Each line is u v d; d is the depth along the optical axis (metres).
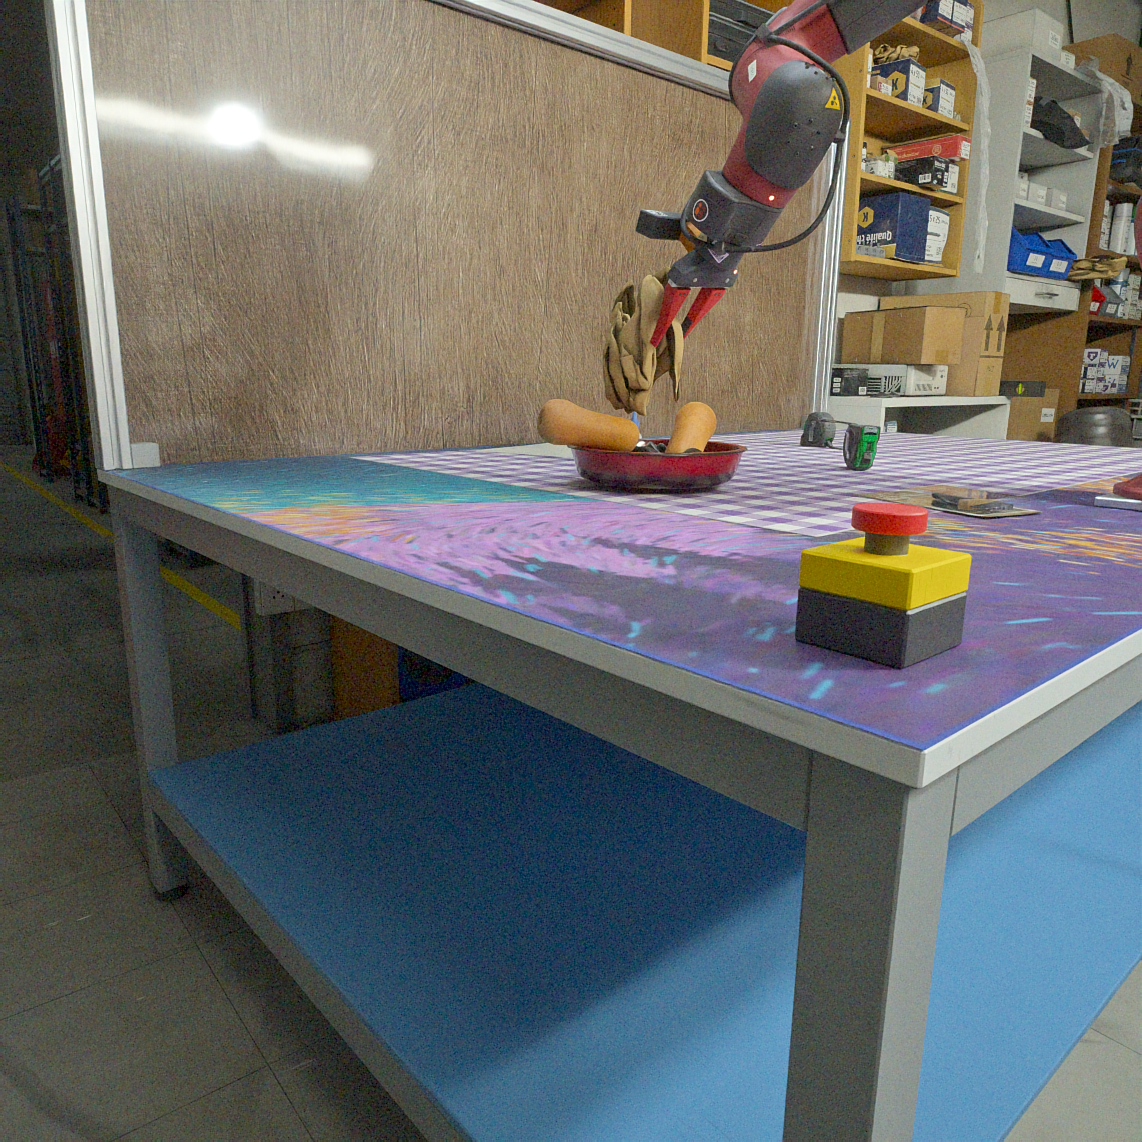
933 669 0.460
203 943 1.337
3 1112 1.031
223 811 1.258
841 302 2.865
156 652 1.355
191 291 1.350
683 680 0.458
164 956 1.307
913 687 0.433
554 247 1.797
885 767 0.375
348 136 1.470
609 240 1.892
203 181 1.334
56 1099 1.050
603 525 0.877
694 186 2.034
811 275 2.394
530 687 0.578
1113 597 0.615
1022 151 3.103
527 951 0.963
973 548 0.784
